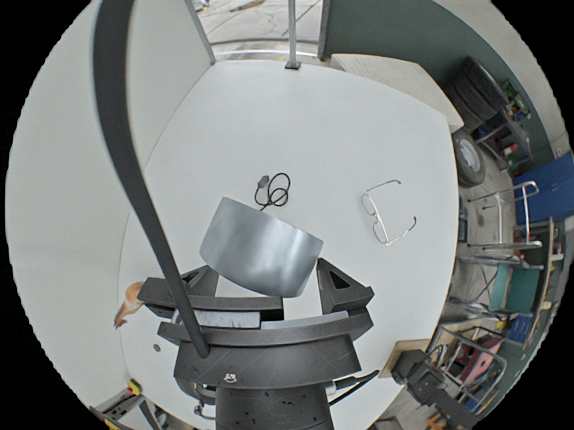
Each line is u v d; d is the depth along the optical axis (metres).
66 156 0.134
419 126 0.438
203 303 0.062
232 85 0.490
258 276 0.090
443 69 0.988
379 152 0.417
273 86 0.478
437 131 0.435
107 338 0.232
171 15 0.202
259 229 0.095
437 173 0.401
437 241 0.360
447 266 0.342
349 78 0.484
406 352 0.279
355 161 0.412
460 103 0.924
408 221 0.376
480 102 0.693
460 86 0.810
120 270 0.364
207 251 0.099
